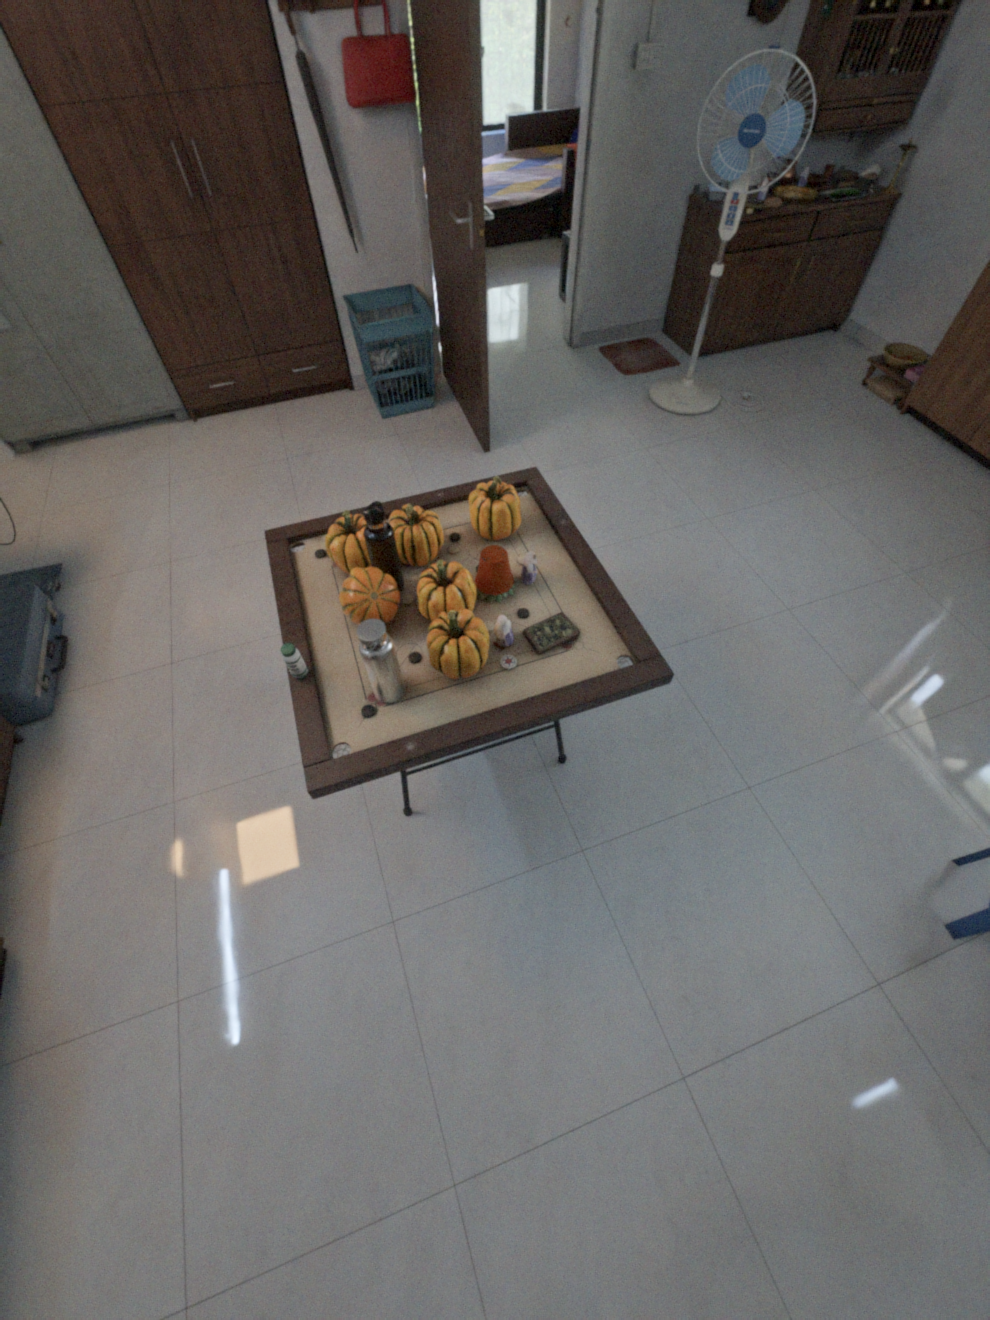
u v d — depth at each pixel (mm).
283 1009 1485
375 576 1316
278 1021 1469
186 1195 1270
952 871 1657
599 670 1336
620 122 2758
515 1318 1149
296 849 1736
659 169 2977
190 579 2435
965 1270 1174
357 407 3226
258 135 2353
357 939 1582
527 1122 1338
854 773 1846
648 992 1492
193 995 1507
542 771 1873
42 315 2580
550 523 1638
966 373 2699
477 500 1516
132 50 2061
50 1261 1209
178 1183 1283
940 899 1612
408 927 1598
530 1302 1163
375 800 1825
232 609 2327
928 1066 1383
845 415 3086
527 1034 1442
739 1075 1382
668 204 3127
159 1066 1415
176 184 2383
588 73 2635
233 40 2127
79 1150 1320
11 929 1612
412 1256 1207
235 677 2124
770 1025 1442
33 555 2547
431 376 3079
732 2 2543
